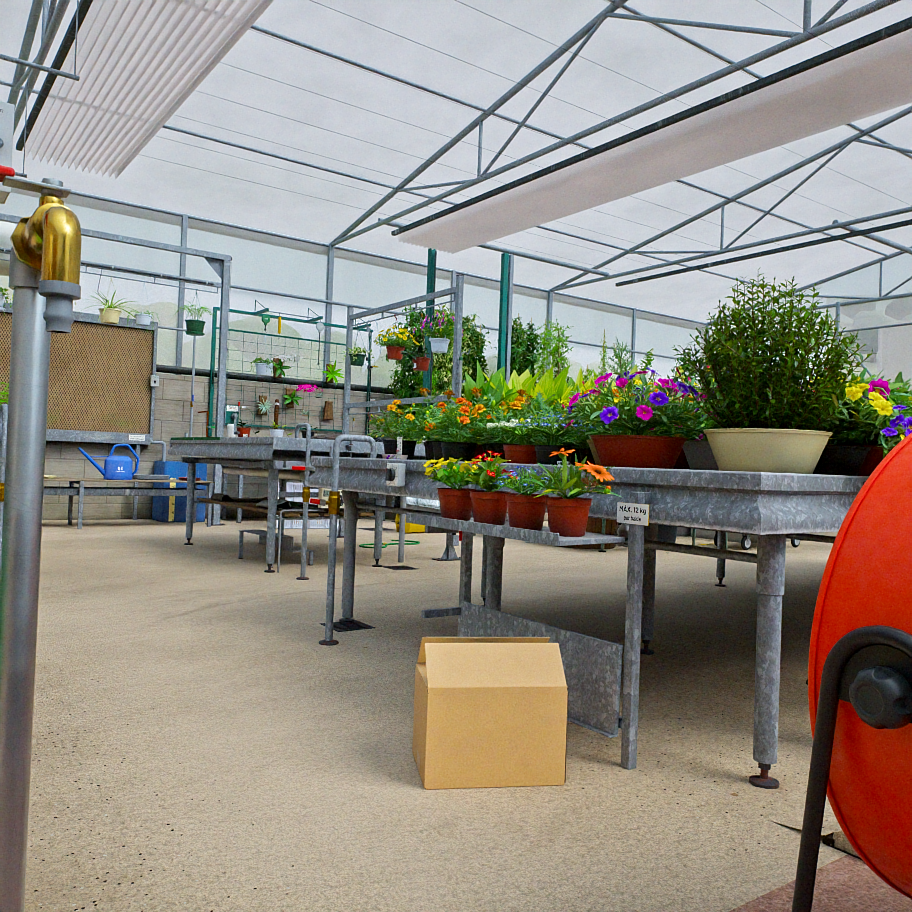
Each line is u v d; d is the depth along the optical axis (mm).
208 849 1313
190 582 4007
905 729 809
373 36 5610
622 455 1934
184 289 7893
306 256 8673
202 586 3900
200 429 7921
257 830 1386
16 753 603
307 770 1659
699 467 2115
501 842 1375
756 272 10671
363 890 1206
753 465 1706
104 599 3467
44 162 6850
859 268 10696
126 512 7523
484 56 5920
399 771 1672
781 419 1694
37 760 1659
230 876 1232
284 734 1869
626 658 1744
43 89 4928
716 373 1789
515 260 9668
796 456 1682
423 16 5452
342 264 8926
